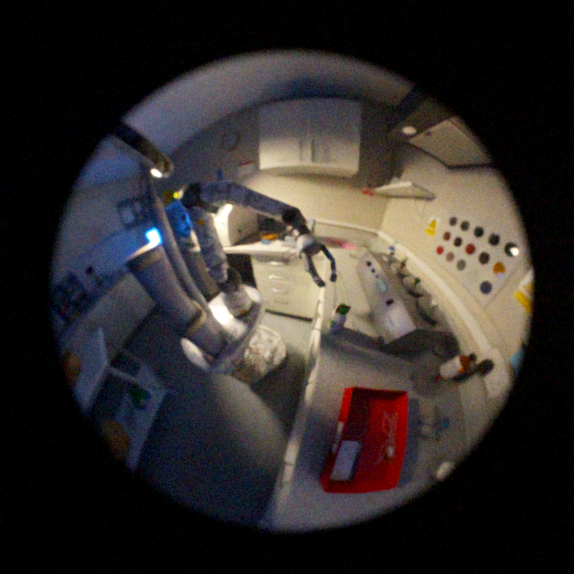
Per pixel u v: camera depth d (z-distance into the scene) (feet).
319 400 0.683
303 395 1.831
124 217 2.114
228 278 1.352
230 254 5.487
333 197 3.103
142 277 0.439
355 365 0.876
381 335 0.971
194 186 0.597
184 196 0.598
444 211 0.779
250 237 3.717
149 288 0.504
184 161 2.380
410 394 0.544
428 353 0.782
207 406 2.084
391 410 0.493
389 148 1.365
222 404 2.240
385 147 1.398
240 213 2.982
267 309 5.029
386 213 2.767
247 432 1.747
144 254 0.406
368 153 1.756
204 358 1.188
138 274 0.411
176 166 2.478
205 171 2.874
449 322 0.793
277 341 3.153
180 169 2.636
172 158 2.107
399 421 0.375
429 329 0.593
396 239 2.398
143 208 3.053
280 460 1.204
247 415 2.123
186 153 2.109
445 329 0.550
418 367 0.709
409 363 0.773
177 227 5.094
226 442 1.405
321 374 0.846
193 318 0.917
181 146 1.779
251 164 2.719
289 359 3.512
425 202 1.150
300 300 3.836
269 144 1.679
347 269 2.128
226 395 2.470
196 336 0.939
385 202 2.624
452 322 0.741
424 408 0.386
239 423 1.910
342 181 2.660
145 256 0.416
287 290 3.650
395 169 1.718
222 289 1.376
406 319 0.748
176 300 0.726
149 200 0.499
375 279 1.371
